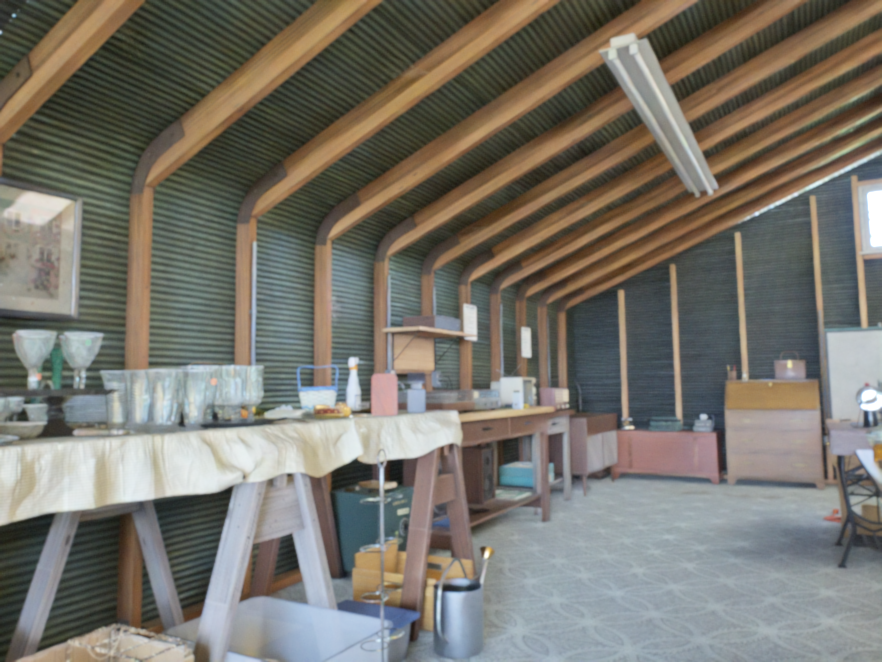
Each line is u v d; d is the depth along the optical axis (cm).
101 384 271.6
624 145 433.8
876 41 423.1
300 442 215.7
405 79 297.2
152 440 178.5
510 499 483.1
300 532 221.6
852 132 585.7
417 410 308.9
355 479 417.1
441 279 529.7
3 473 144.7
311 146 320.6
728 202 630.3
